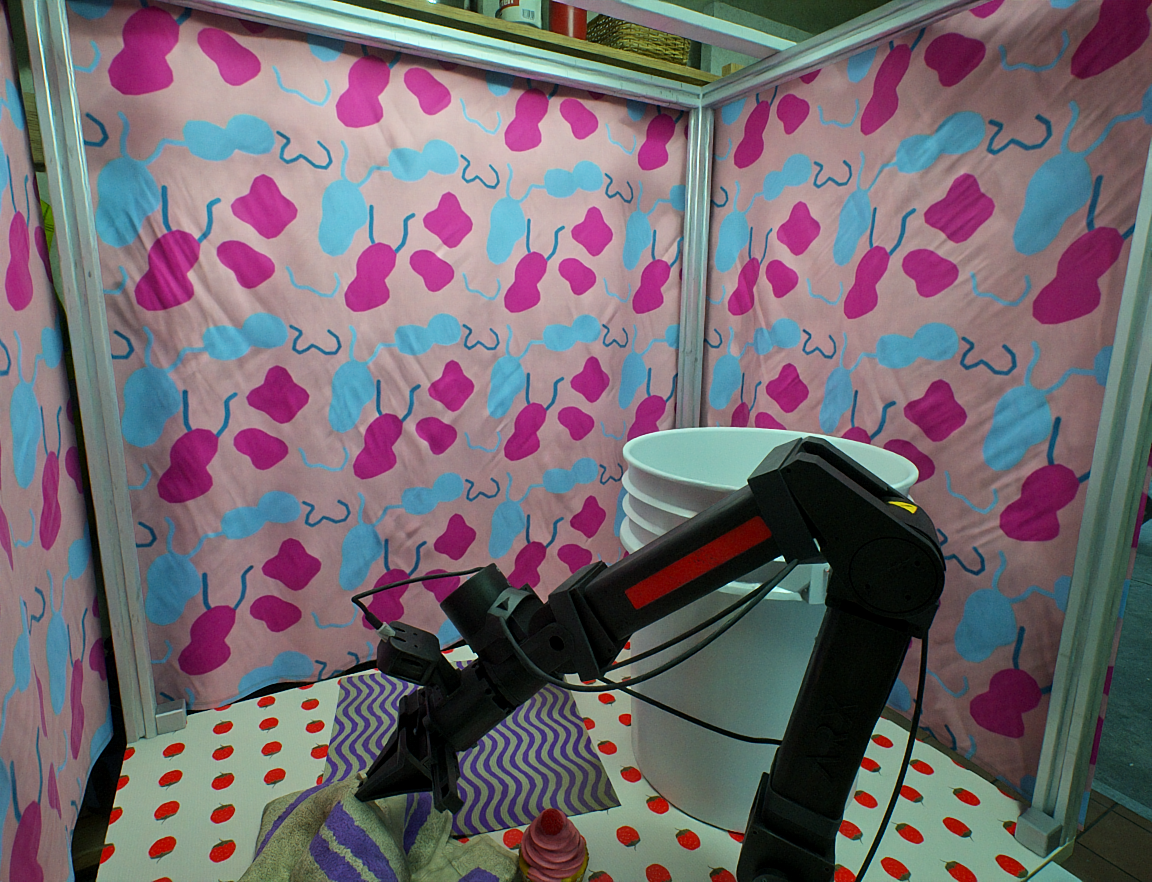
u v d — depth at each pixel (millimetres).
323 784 658
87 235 639
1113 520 555
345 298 817
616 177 974
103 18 655
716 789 621
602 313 1001
